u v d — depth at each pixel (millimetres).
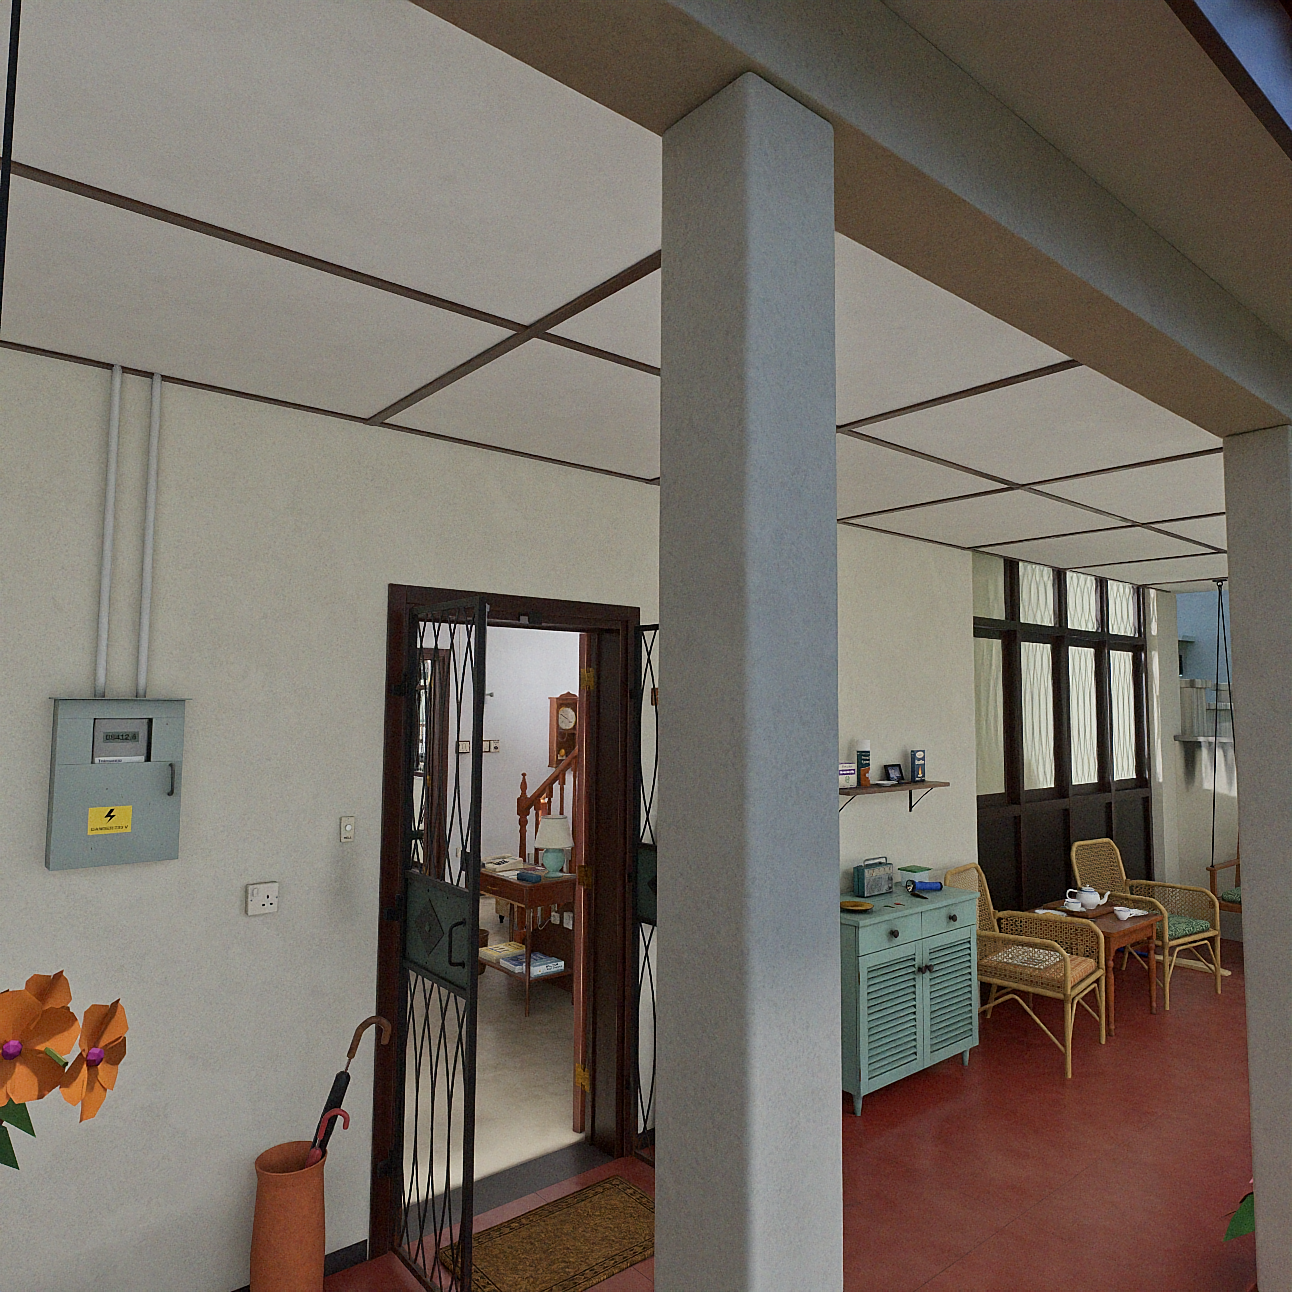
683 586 1072
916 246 1444
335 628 2919
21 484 2396
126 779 2437
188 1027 2583
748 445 1006
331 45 1288
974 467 3546
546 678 8862
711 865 1010
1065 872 6212
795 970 1004
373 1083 2920
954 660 5262
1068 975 4351
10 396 2391
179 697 2614
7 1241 2292
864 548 4761
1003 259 1484
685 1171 1015
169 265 1944
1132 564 5937
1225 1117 3918
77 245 1861
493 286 2031
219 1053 2632
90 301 2123
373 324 2241
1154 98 1387
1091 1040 4809
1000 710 5859
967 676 5343
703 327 1069
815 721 1048
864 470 3603
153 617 2581
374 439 3039
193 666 2642
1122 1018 5151
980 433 3102
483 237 1817
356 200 1686
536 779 8726
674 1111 1034
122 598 2534
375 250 1873
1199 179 1599
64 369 2473
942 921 4324
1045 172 1479
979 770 5656
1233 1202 3246
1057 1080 4292
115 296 2095
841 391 2696
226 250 1877
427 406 2861
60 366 2467
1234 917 6897
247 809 2717
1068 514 4403
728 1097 971
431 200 1684
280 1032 2744
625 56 1024
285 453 2846
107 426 2532
